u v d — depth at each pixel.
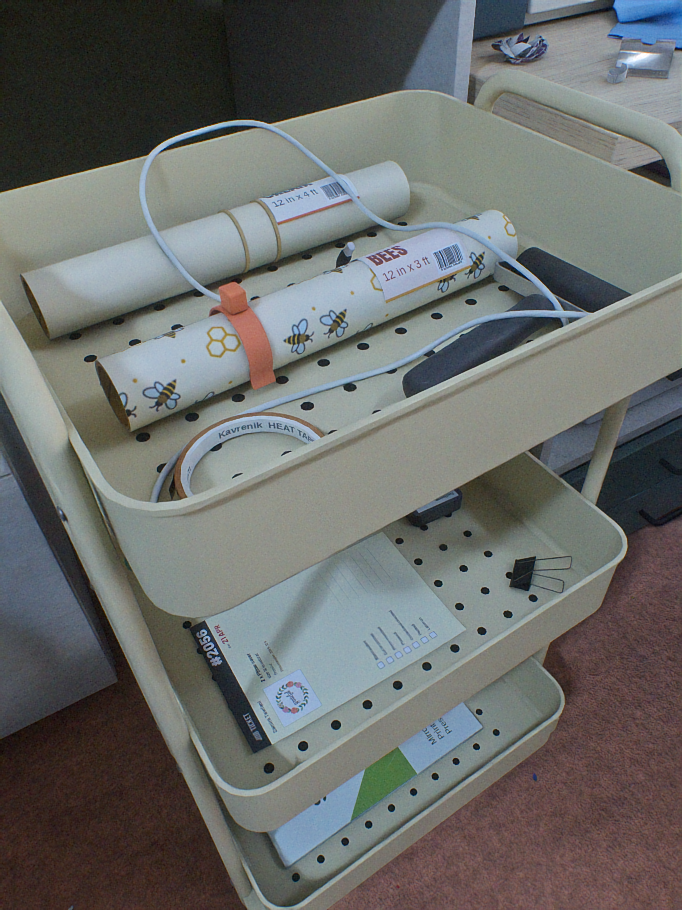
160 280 0.502
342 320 0.458
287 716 0.600
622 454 0.970
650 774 0.942
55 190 0.499
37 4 0.971
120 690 1.047
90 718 1.018
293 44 0.926
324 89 0.899
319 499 0.324
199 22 1.085
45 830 0.913
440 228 0.504
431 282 0.486
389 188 0.576
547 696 0.867
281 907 0.683
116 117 1.105
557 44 0.776
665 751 0.963
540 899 0.843
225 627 0.663
